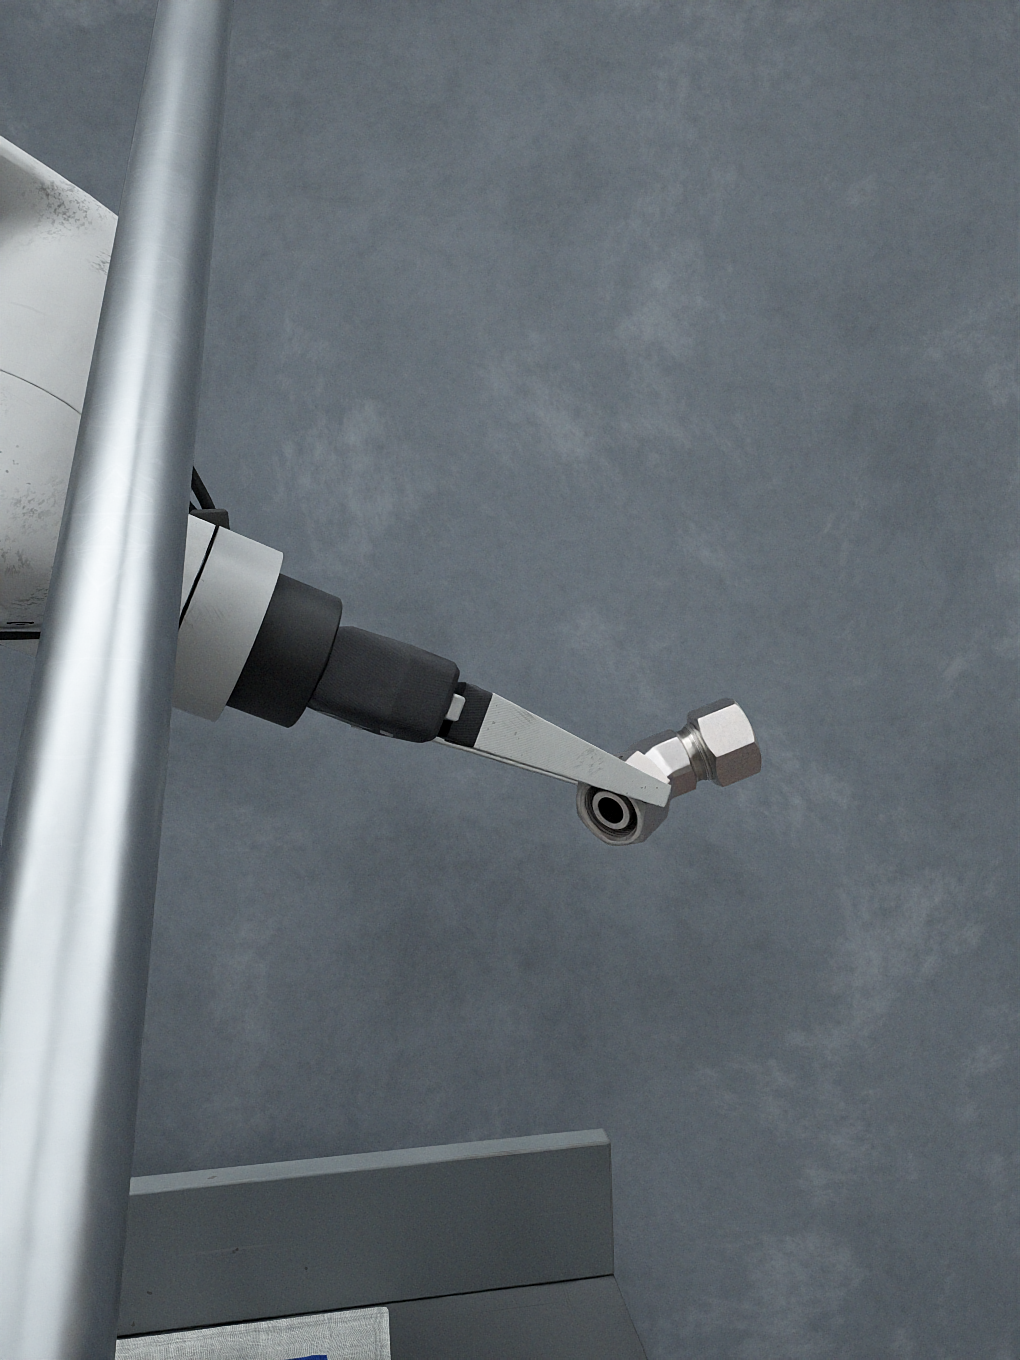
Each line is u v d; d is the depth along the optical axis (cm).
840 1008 68.9
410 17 61.6
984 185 67.4
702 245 64.9
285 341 61.5
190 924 62.5
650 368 64.8
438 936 64.7
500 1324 57.0
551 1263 60.3
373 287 62.1
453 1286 59.5
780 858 67.7
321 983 63.8
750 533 66.3
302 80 60.9
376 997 64.4
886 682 68.2
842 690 67.8
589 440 64.5
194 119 19.8
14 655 60.2
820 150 65.6
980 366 68.0
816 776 67.8
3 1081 9.3
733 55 64.5
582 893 65.9
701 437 65.5
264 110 60.7
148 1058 62.6
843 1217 69.7
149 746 11.9
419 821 64.2
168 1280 57.2
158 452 14.4
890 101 66.1
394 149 61.9
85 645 12.1
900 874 69.0
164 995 62.5
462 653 64.0
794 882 68.0
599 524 64.8
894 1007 69.5
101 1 59.1
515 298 63.4
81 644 12.1
